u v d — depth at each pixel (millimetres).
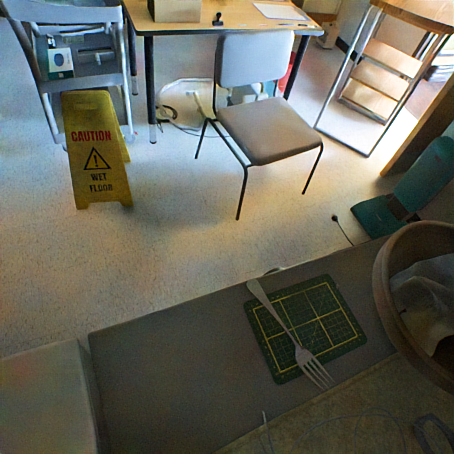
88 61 1691
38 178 1754
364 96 2807
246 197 1943
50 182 1753
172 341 459
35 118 2027
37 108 2086
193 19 1541
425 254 552
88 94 1322
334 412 435
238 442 395
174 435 390
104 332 449
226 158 2116
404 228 501
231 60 1507
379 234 1880
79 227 1623
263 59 1600
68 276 1464
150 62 1616
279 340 484
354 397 451
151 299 1470
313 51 3311
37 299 1376
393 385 470
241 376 447
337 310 530
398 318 401
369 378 471
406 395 464
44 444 363
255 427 411
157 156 2013
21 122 1986
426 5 1747
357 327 518
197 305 496
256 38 1499
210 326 480
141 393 412
